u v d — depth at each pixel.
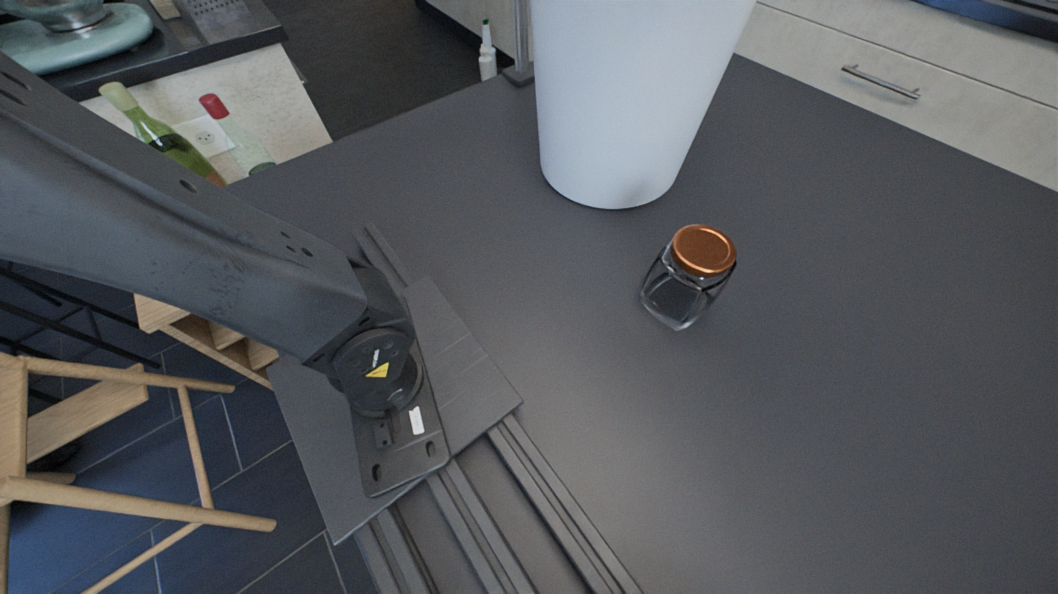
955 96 0.877
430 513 0.336
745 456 0.356
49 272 1.594
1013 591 0.297
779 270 0.473
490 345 0.426
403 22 2.870
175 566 1.016
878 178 0.562
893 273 0.467
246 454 1.170
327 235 0.525
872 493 0.336
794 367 0.403
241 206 0.182
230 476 1.137
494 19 2.162
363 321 0.237
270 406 1.252
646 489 0.342
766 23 1.104
